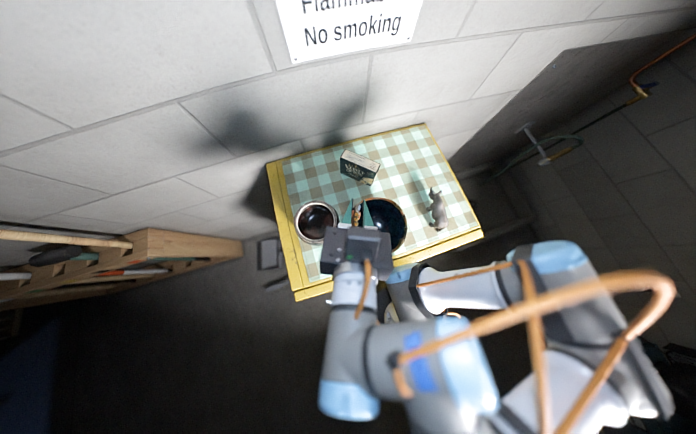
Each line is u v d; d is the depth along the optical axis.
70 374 1.117
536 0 0.299
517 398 0.146
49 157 0.302
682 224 0.707
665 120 0.683
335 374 0.153
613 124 0.835
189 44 0.229
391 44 0.313
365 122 0.519
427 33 0.313
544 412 0.101
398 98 0.460
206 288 1.306
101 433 1.018
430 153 0.560
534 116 0.806
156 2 0.184
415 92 0.455
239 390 1.106
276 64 0.294
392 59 0.347
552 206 1.226
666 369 0.719
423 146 0.568
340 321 0.188
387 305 0.503
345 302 0.202
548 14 0.331
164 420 1.047
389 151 0.562
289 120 0.426
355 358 0.152
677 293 0.758
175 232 0.824
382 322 0.489
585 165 0.989
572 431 0.120
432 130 0.673
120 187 0.440
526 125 0.869
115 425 1.033
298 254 0.472
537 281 0.179
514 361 1.136
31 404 1.058
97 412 1.053
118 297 1.281
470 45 0.359
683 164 0.669
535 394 0.143
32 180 0.331
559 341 0.173
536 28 0.356
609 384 0.134
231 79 0.293
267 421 1.053
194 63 0.252
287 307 1.269
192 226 0.844
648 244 0.820
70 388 1.092
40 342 1.177
